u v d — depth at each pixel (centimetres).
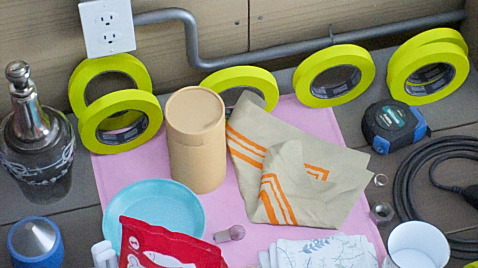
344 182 173.1
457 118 180.1
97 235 168.7
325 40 180.6
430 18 182.9
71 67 174.7
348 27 183.6
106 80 179.2
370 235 168.1
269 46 182.5
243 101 172.9
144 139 176.2
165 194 171.6
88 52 165.5
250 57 179.0
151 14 166.1
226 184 173.4
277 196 169.6
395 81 175.0
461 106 181.4
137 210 170.4
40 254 160.8
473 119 179.9
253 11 174.9
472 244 167.1
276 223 168.2
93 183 173.9
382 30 181.8
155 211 170.2
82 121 168.9
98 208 171.4
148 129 174.6
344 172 174.2
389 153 175.7
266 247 167.1
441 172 174.3
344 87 179.9
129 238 143.0
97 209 171.3
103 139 173.7
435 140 176.9
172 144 164.4
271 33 180.0
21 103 155.0
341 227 168.9
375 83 184.2
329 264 162.5
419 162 174.5
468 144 176.5
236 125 173.3
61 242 164.2
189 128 160.8
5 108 178.5
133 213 170.1
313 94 177.6
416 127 174.4
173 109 162.7
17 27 164.9
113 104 166.9
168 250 140.7
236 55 179.0
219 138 163.5
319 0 176.6
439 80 180.3
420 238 159.3
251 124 174.5
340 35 181.1
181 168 167.6
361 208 170.7
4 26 164.1
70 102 174.5
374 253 165.2
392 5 181.9
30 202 172.1
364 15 182.2
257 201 171.2
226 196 172.2
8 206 171.7
